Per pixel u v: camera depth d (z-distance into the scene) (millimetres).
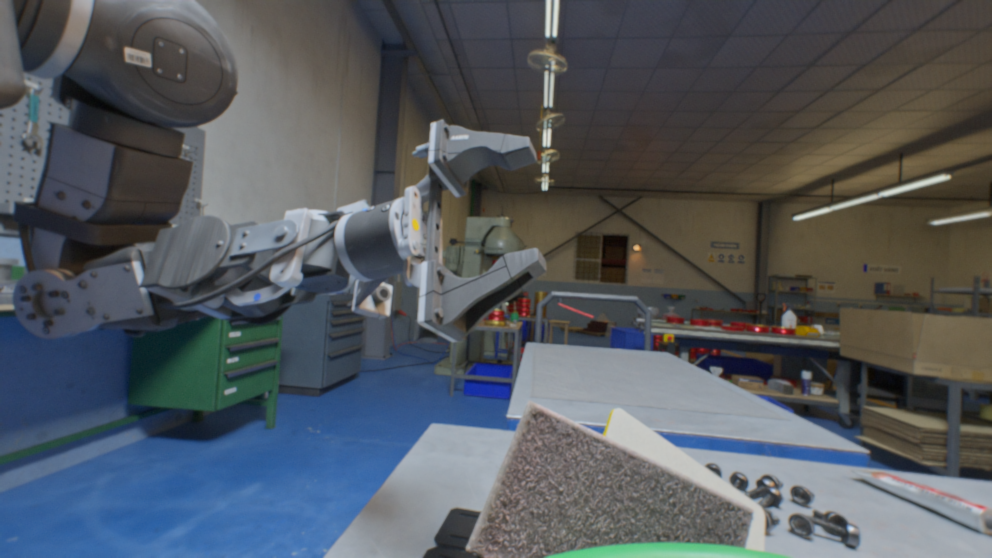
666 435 577
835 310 11038
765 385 3737
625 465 222
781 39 4360
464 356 4534
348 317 3629
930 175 6696
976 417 3458
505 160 297
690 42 4481
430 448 464
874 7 3862
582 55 4841
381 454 2273
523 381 832
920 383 3356
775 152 7561
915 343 2851
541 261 251
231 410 2858
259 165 3100
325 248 318
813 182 9241
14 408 1762
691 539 221
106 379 2110
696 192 10280
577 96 5862
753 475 445
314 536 1525
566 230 11880
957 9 3834
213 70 332
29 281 329
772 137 6907
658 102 5892
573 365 1042
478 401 3447
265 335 2443
